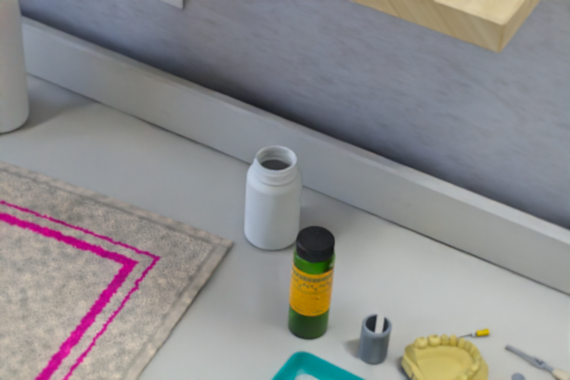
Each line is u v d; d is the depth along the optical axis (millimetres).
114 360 1081
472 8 807
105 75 1300
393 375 1090
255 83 1259
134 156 1273
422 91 1165
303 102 1243
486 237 1174
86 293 1134
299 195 1163
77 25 1336
